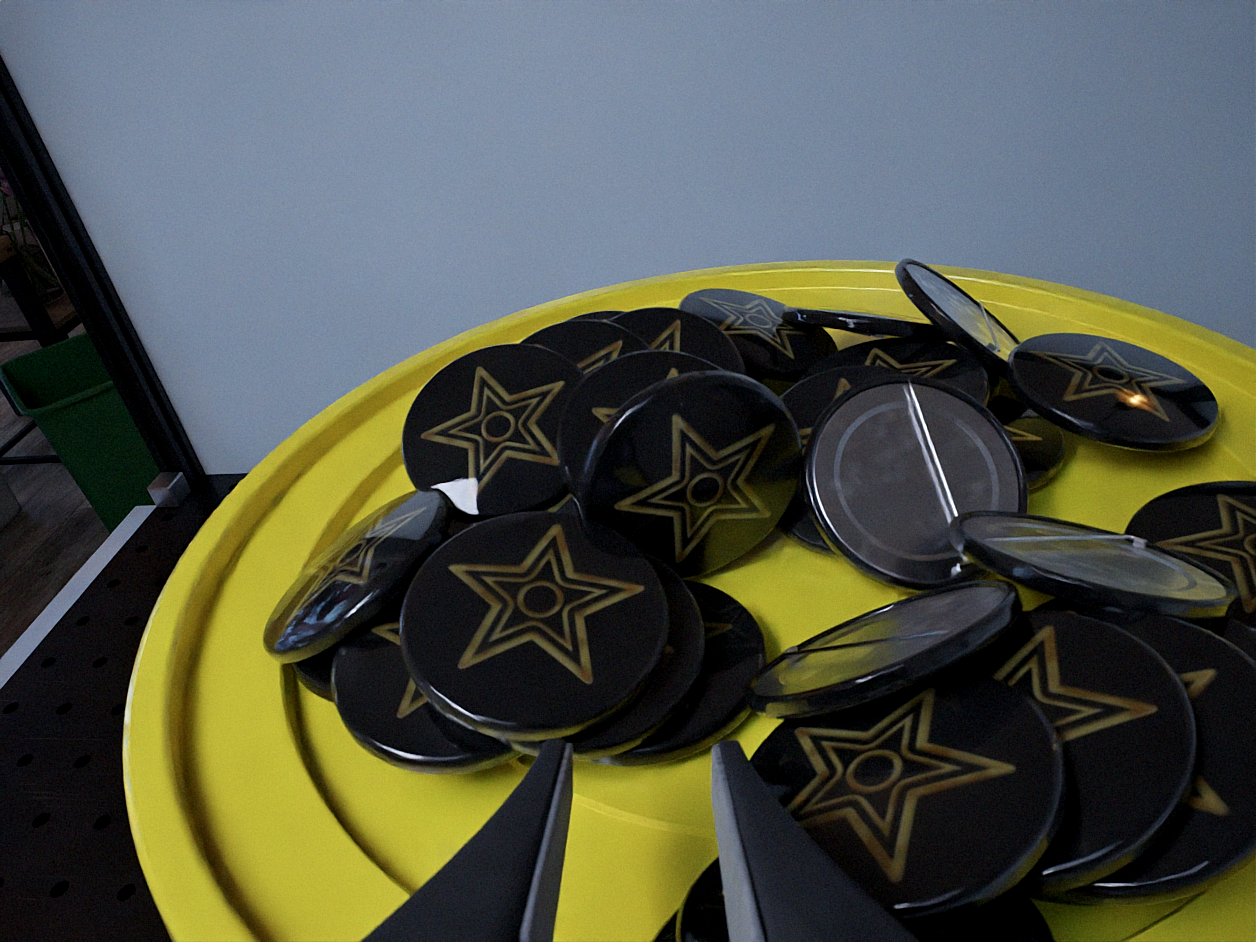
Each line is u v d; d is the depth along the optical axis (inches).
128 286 35.23
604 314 11.82
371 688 7.61
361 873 6.86
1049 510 9.51
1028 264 30.71
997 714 6.05
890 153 29.07
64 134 31.83
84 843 25.56
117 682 30.61
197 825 7.39
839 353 11.36
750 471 8.69
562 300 14.31
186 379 37.58
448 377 10.33
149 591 34.37
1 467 117.15
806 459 8.88
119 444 90.71
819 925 3.86
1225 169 28.22
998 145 28.56
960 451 9.10
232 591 9.87
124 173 32.45
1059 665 6.39
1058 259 30.49
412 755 7.16
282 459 11.39
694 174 30.17
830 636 8.13
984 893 5.06
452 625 7.42
